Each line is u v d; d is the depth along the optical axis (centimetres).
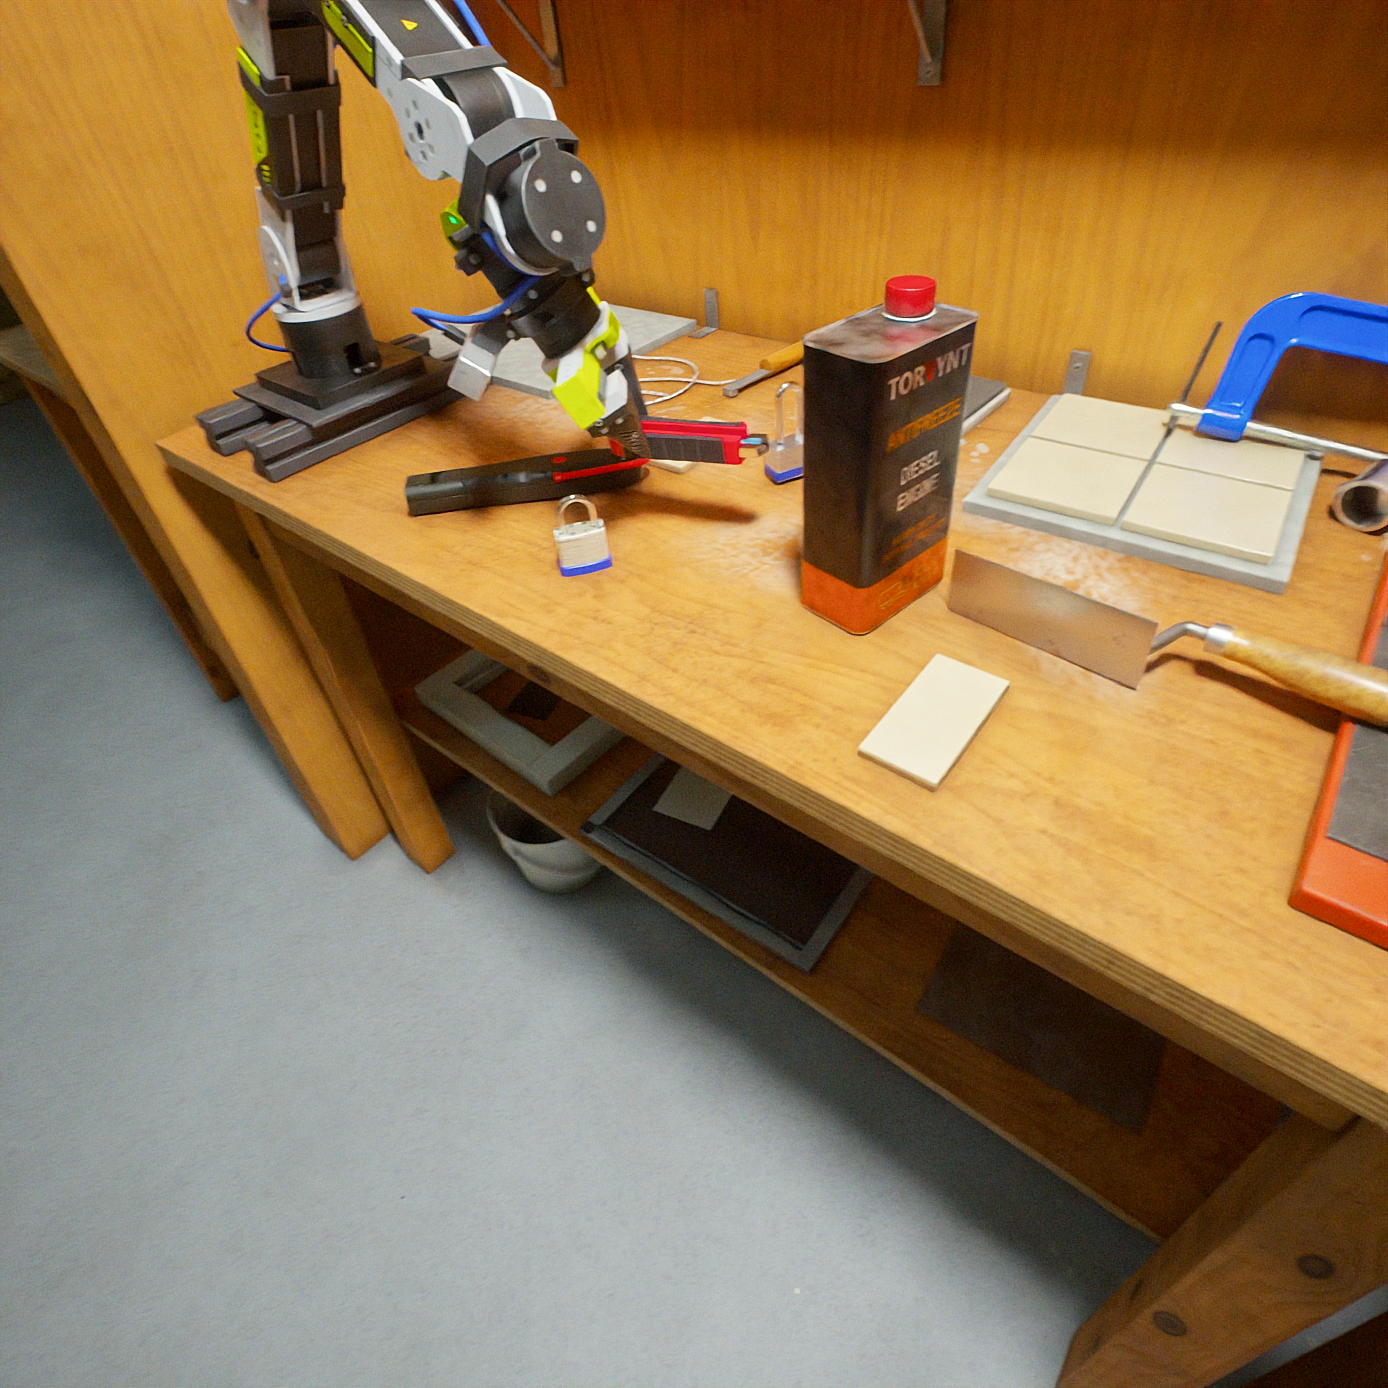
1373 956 37.5
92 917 143.6
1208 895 40.6
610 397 58.8
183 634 173.3
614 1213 103.0
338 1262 101.1
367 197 108.4
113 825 160.0
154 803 163.7
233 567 112.2
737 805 108.2
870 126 83.9
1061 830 44.3
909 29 76.9
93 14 81.4
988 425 82.4
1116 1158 73.9
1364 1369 60.8
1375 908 37.6
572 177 50.6
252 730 178.3
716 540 69.4
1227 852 42.4
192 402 100.9
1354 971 37.1
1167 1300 61.4
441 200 116.6
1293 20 60.5
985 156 78.6
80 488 280.8
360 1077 118.6
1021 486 68.4
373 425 90.4
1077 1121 76.5
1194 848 42.7
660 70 95.4
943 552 60.5
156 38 85.8
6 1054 125.3
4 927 143.4
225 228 96.9
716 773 63.0
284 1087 118.3
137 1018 128.3
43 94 80.7
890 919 94.4
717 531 70.5
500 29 106.7
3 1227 107.0
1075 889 41.4
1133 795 45.7
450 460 85.4
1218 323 69.0
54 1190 110.0
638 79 97.9
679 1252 99.3
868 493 50.9
